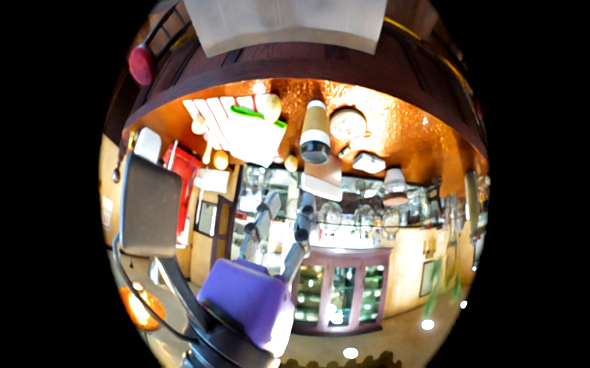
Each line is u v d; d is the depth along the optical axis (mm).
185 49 891
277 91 304
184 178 607
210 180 1721
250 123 380
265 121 367
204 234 2143
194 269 1996
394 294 1655
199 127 365
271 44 648
